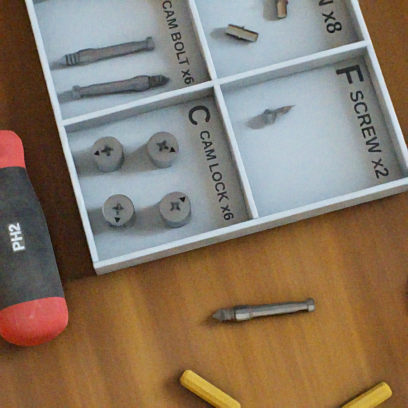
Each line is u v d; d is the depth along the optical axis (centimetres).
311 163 58.0
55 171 58.3
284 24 59.8
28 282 53.8
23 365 56.0
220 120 58.6
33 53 59.8
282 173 57.9
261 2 60.1
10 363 56.0
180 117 58.6
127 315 56.6
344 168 57.9
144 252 55.6
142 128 58.5
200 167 58.0
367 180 57.8
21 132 58.8
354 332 56.3
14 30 60.1
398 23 60.1
